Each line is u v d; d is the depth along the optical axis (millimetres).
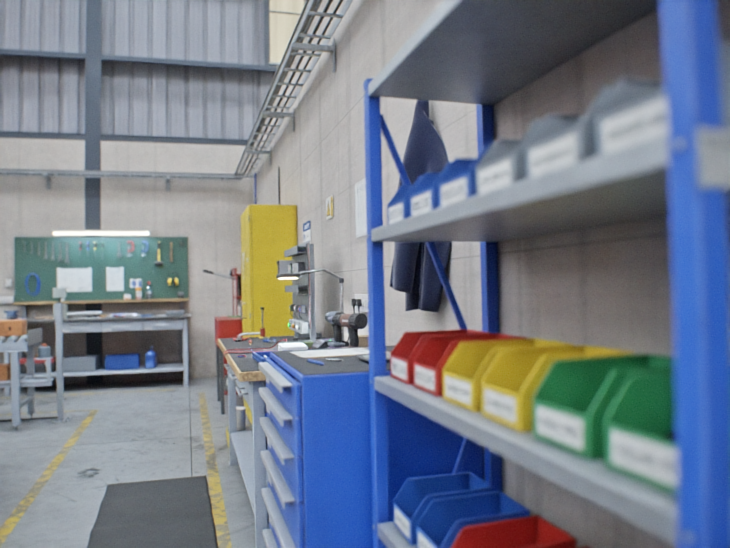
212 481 3795
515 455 977
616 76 1319
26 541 2869
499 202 1018
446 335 1596
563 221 1253
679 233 639
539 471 909
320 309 4313
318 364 2013
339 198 3738
